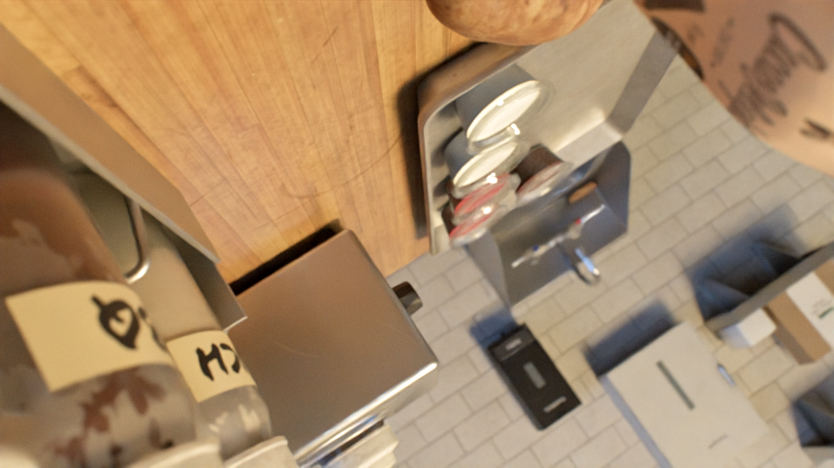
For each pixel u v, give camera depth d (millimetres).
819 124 144
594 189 2102
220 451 231
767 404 1960
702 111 2223
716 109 2225
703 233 2106
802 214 2122
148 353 171
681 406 1851
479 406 1961
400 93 381
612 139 700
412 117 419
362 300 471
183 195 339
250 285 510
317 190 430
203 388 237
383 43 326
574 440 1934
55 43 213
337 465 561
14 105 166
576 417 1952
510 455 1923
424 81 380
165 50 244
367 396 453
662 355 1890
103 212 256
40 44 210
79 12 208
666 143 2192
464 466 1915
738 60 150
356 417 451
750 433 1831
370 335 464
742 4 132
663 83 2253
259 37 268
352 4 285
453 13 261
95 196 258
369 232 568
